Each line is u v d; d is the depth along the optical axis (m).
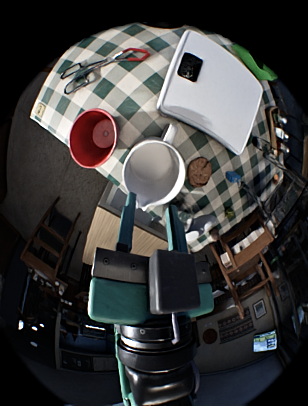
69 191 1.013
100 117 0.161
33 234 0.576
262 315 1.301
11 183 0.558
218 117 0.166
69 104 0.124
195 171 0.288
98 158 0.199
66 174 0.876
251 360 0.806
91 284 0.061
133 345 0.051
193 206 0.393
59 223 1.282
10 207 0.770
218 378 0.921
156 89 0.152
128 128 0.214
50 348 1.369
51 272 0.616
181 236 0.132
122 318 0.056
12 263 0.859
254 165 0.277
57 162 0.757
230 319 1.885
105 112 0.120
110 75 0.106
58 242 0.881
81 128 0.146
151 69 0.111
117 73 0.107
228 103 0.135
